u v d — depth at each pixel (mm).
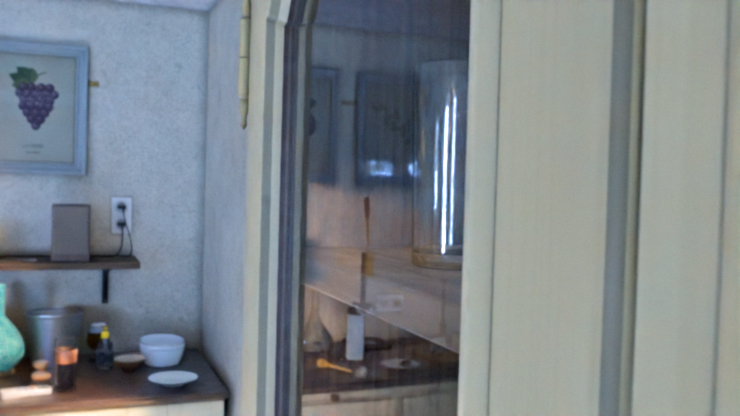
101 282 3075
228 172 2735
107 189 3072
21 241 2953
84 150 3002
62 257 2782
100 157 3057
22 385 2528
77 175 3025
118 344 3108
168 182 3165
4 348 2607
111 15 3054
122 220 3098
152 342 3031
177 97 3167
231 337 2634
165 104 3149
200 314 3236
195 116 3199
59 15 2978
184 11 3166
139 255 3129
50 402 2347
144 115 3118
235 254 2594
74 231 2792
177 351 2859
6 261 2747
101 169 3060
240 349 2494
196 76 3195
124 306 3113
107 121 3062
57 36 2978
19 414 2300
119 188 3090
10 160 2916
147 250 3141
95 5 3029
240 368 2490
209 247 3077
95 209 3056
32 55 2933
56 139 2978
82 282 3046
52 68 2963
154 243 3151
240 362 2491
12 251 2941
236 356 2552
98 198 3059
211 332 3002
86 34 3019
